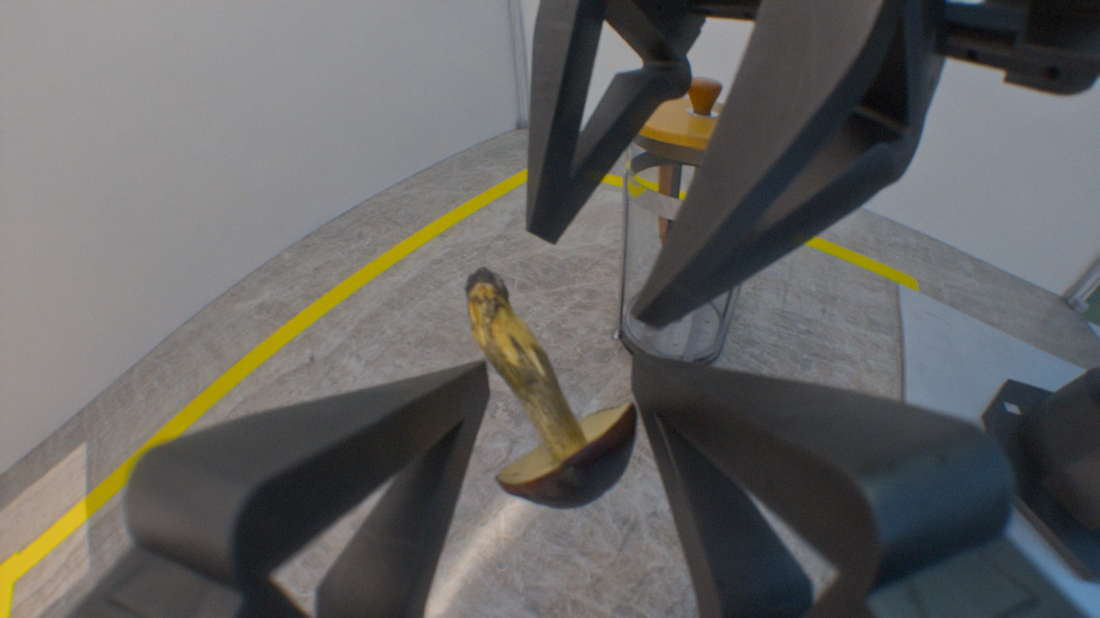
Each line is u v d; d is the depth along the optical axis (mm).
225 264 464
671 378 67
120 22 219
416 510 63
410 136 665
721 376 61
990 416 206
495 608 194
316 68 463
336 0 427
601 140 102
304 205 548
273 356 368
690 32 99
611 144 104
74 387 291
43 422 257
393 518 61
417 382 71
